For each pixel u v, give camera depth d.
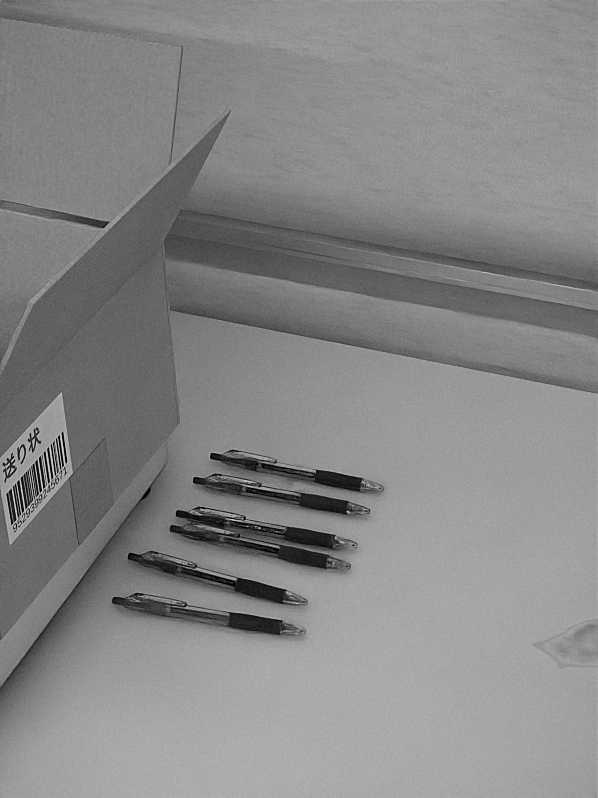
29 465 1.138
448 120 1.460
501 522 1.348
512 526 1.344
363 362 1.529
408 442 1.434
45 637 1.262
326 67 1.476
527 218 1.484
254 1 1.467
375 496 1.379
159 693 1.213
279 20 1.468
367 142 1.502
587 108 1.407
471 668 1.222
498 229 1.501
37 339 1.047
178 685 1.219
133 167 1.244
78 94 1.250
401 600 1.281
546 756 1.154
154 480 1.405
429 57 1.434
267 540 1.341
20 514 1.141
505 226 1.496
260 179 1.565
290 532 1.332
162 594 1.295
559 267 1.499
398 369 1.519
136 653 1.246
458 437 1.437
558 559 1.312
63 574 1.258
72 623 1.273
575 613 1.264
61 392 1.156
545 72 1.403
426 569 1.308
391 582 1.297
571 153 1.434
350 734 1.176
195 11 1.494
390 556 1.321
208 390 1.503
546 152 1.442
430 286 1.560
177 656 1.242
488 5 1.389
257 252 1.612
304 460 1.419
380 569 1.309
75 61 1.246
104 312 1.188
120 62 1.232
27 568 1.165
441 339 1.588
